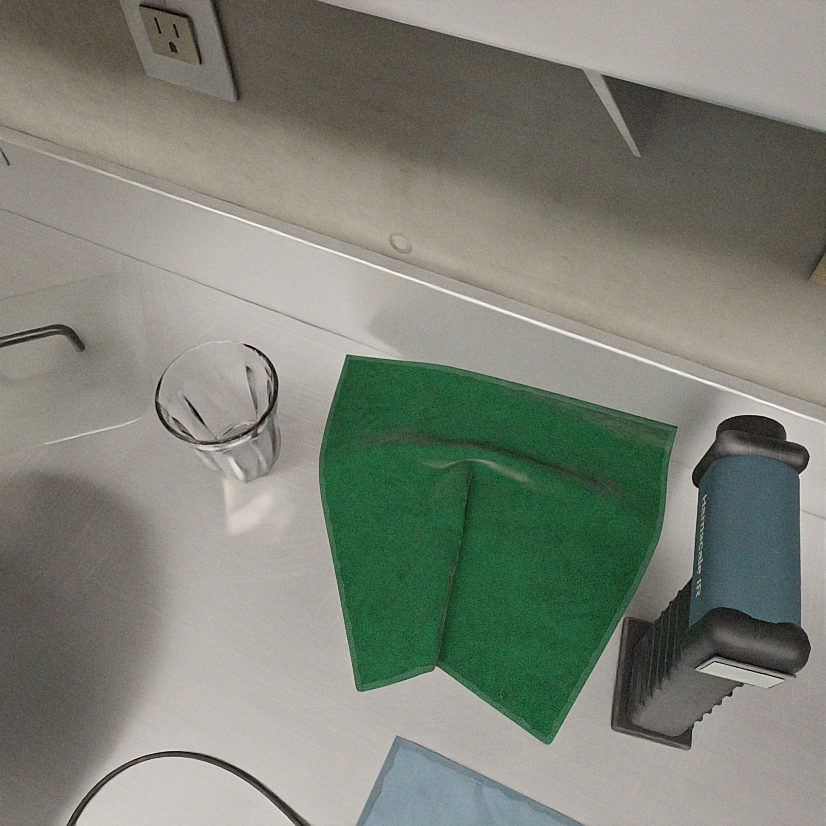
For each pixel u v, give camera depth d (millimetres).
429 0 72
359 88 392
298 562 486
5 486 517
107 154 549
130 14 413
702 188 350
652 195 365
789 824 403
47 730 432
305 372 566
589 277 432
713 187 347
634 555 483
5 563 487
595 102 337
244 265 563
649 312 434
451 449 500
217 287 610
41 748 427
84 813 409
